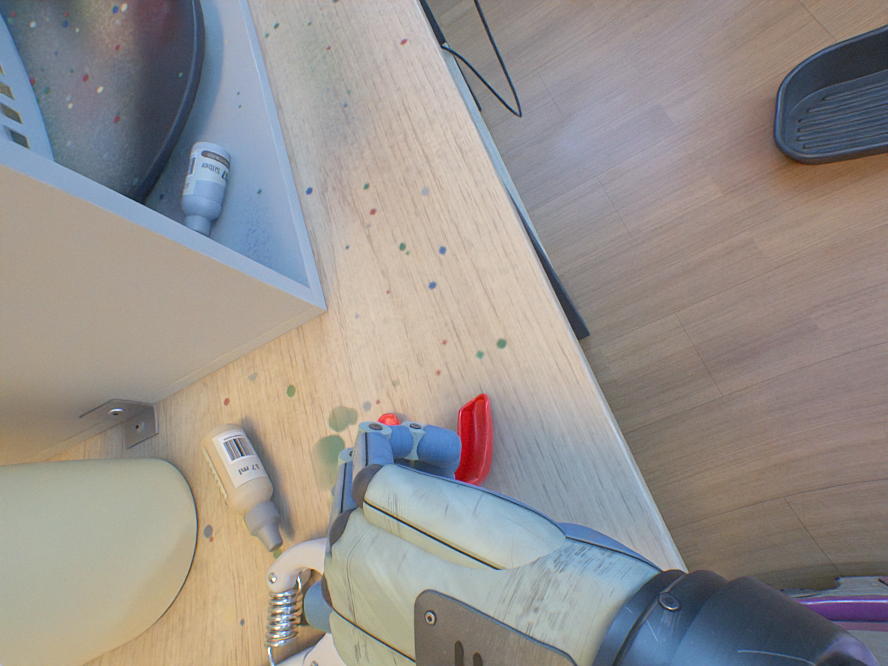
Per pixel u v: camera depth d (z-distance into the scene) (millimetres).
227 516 295
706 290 1020
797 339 935
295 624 244
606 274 1112
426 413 259
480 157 287
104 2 421
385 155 317
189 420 328
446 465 176
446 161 296
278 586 242
